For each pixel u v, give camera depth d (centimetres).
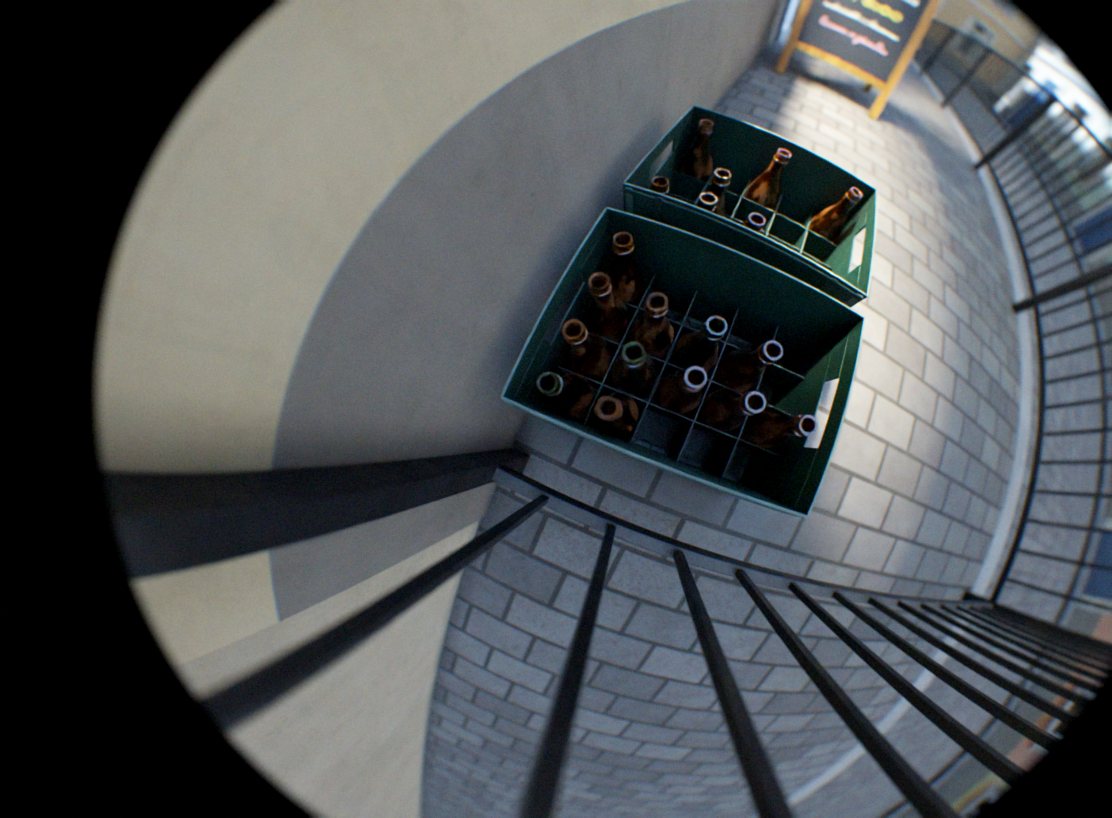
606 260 48.3
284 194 6.2
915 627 28.2
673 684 53.4
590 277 45.1
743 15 38.2
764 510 59.7
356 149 8.8
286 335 10.5
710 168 57.4
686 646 55.2
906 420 62.8
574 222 42.0
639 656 54.6
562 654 54.1
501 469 44.8
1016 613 29.2
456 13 5.9
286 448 12.1
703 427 51.9
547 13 10.8
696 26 28.8
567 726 8.3
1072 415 78.2
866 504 60.0
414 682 37.8
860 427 62.3
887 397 63.4
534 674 52.8
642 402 51.2
